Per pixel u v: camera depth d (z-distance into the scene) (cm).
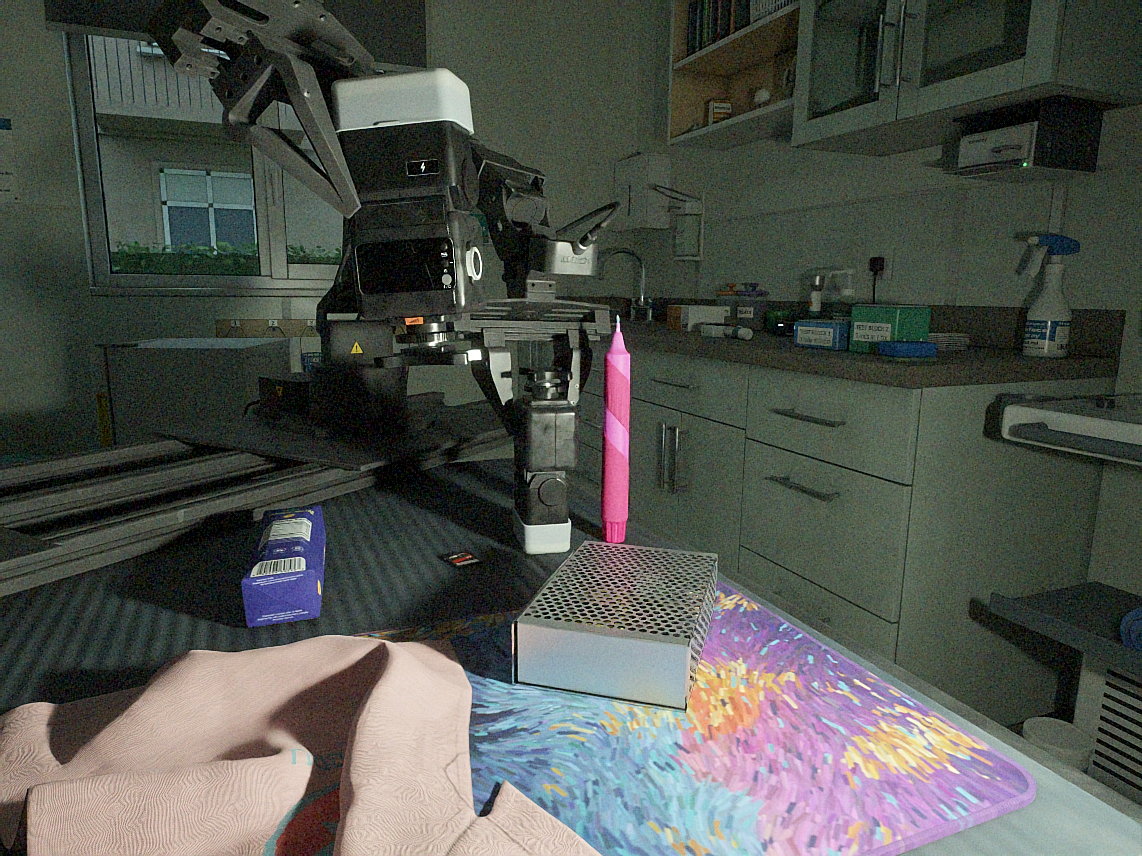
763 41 236.9
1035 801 33.4
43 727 37.3
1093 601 131.6
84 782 29.4
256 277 300.2
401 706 36.4
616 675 40.3
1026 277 177.4
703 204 295.9
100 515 73.5
